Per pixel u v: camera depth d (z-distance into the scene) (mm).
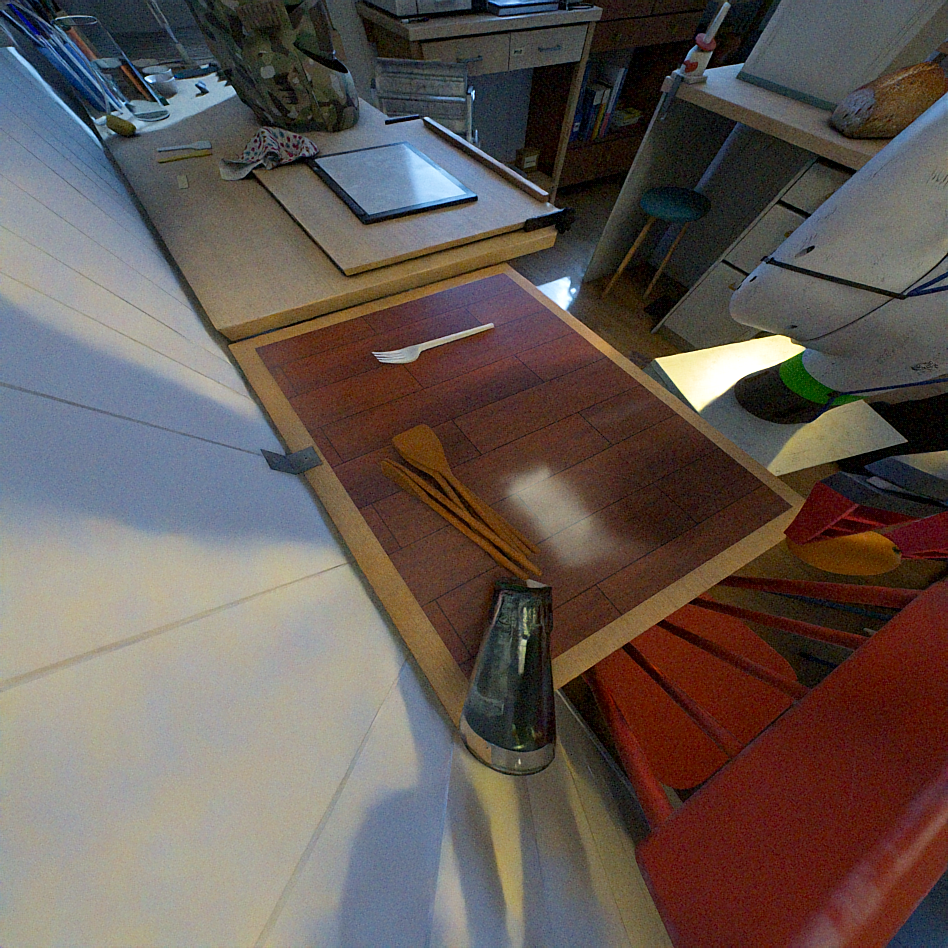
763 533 310
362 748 163
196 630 131
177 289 406
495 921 159
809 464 418
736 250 933
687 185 1205
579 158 1617
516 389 377
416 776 181
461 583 281
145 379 219
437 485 321
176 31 859
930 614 203
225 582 160
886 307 262
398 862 137
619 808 515
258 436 311
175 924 78
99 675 97
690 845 152
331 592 234
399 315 426
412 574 283
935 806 128
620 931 255
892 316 266
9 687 81
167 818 89
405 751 187
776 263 286
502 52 1065
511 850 208
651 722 445
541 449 342
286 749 129
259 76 525
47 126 408
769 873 131
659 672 290
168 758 97
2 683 81
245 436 288
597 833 358
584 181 1940
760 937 118
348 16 1046
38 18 459
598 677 332
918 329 266
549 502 316
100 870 74
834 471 1109
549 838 260
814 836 135
